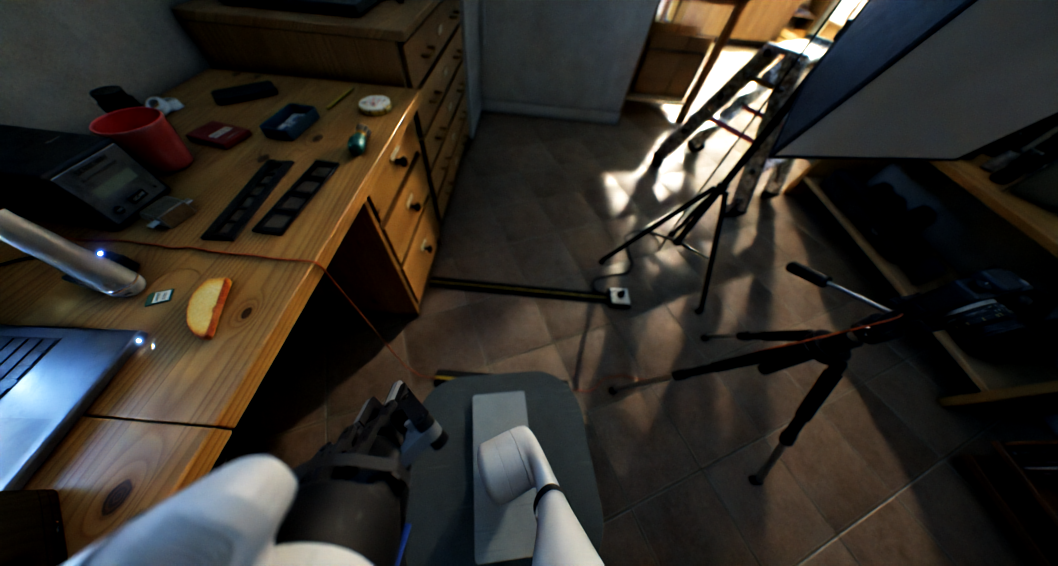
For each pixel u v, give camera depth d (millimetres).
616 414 1073
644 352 1224
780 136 633
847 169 1767
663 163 2080
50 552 269
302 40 834
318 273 511
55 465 318
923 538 915
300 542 113
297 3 821
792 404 1135
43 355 368
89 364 365
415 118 1027
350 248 882
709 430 1061
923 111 539
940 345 1334
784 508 938
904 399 1175
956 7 386
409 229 1020
